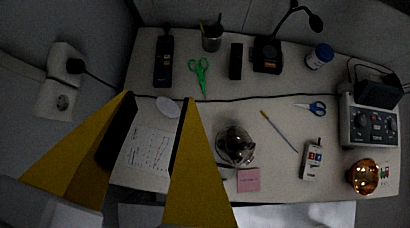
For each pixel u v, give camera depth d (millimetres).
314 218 545
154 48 583
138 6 506
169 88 558
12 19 192
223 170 515
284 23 513
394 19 345
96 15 421
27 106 256
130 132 533
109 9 475
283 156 520
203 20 563
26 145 258
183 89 557
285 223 545
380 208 1136
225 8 491
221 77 564
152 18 570
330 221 540
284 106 547
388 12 332
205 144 51
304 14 451
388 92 445
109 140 53
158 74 538
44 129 304
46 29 270
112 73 572
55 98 292
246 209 557
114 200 650
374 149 519
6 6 175
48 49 287
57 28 298
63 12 302
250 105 548
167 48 552
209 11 514
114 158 57
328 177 506
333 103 549
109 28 501
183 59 575
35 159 280
